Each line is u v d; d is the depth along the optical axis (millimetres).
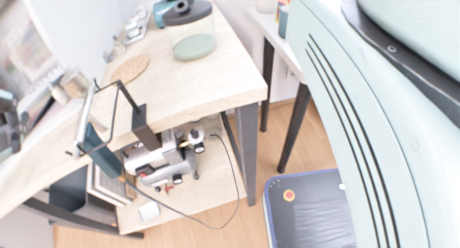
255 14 590
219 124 985
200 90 286
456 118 51
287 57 480
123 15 459
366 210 94
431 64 54
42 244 776
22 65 235
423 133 53
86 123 172
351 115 98
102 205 823
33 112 254
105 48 334
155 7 351
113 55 361
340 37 90
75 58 213
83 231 977
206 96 281
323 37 107
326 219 794
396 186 69
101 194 629
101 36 307
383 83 68
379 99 73
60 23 141
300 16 132
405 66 60
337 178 869
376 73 71
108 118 271
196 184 857
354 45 80
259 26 570
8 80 217
